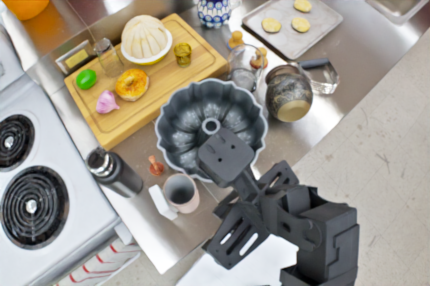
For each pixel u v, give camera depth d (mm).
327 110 737
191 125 718
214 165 257
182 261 1424
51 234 628
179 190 657
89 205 648
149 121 726
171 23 816
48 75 713
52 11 725
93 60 769
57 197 645
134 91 686
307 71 788
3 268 580
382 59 810
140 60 698
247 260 709
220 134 273
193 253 1440
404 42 844
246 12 888
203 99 715
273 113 670
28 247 598
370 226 1457
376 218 1473
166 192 547
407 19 891
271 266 701
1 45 609
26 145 744
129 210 643
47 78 719
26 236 604
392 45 836
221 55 814
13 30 706
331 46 828
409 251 1380
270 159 686
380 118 1731
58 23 701
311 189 264
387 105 1771
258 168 678
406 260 1361
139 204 649
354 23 873
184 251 605
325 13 888
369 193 1535
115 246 709
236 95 674
